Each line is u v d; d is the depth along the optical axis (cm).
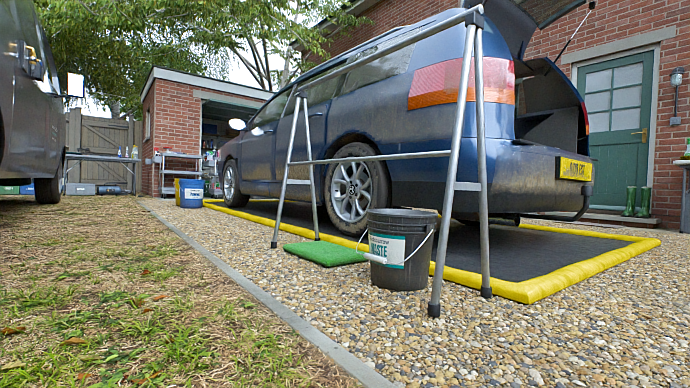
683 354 73.4
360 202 223.9
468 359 68.1
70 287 99.4
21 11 214.6
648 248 212.4
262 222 272.1
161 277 115.5
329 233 233.0
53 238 177.6
